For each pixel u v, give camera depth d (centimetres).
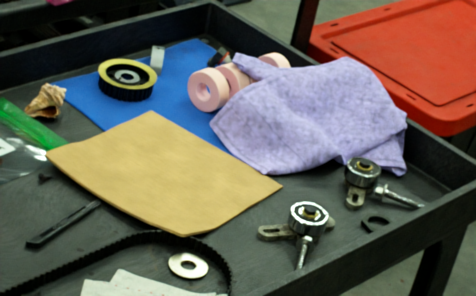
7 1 344.2
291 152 192.7
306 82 200.4
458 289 309.5
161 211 174.8
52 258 162.5
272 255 172.9
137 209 173.7
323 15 434.3
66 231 168.2
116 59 206.2
